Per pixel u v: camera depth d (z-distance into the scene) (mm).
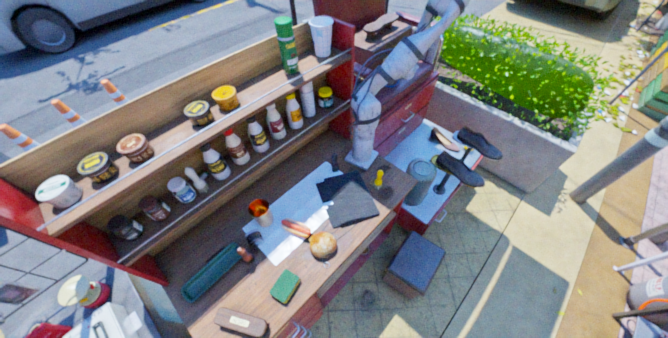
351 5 1261
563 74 1405
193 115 624
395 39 1262
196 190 802
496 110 1747
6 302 633
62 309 772
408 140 1820
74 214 505
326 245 864
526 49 1506
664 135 1298
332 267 879
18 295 648
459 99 1853
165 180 765
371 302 1497
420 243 1392
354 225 973
